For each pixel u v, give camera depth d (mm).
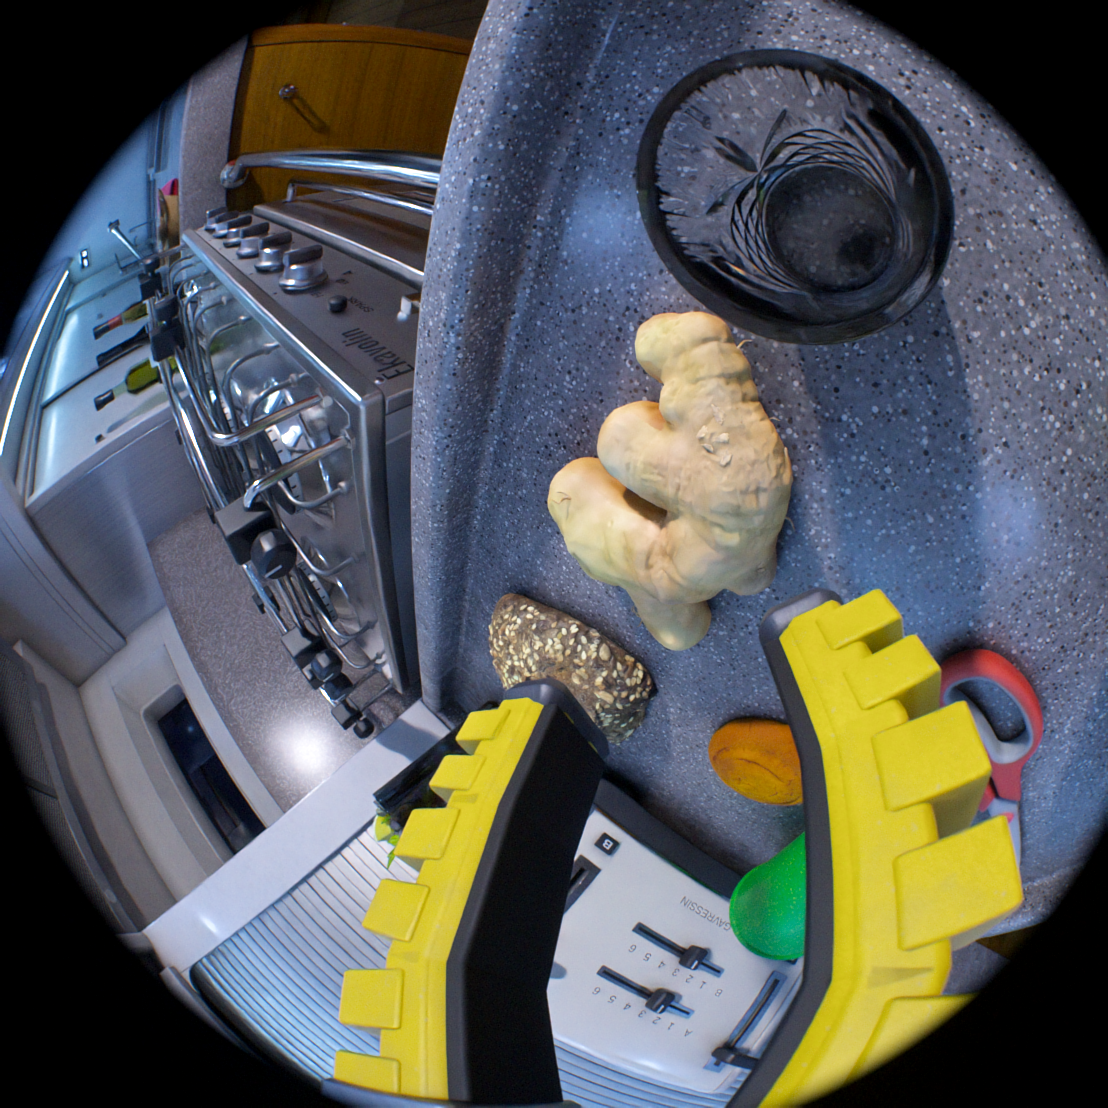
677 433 119
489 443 214
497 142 96
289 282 290
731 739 197
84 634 592
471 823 54
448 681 440
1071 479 64
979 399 78
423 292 146
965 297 68
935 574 110
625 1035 171
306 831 357
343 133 531
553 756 67
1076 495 64
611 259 127
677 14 57
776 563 139
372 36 358
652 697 231
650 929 235
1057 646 81
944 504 99
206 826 657
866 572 127
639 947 225
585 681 223
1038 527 78
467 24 665
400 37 399
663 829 293
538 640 232
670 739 254
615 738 256
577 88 91
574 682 225
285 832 346
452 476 211
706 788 260
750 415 105
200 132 286
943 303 73
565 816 64
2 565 299
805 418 118
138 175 799
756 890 197
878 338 91
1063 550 72
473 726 74
